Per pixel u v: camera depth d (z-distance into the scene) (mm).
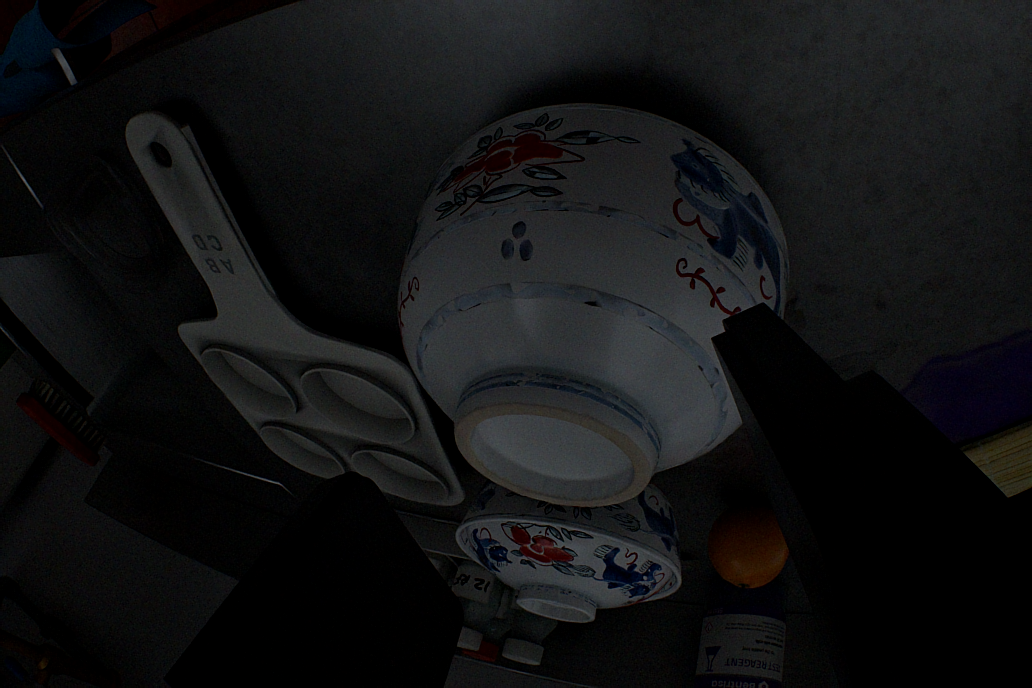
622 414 111
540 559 230
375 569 65
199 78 173
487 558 253
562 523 219
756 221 121
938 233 144
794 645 423
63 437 612
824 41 116
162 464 665
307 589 53
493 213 115
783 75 127
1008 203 126
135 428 625
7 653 522
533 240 109
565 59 142
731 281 110
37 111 206
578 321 110
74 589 598
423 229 132
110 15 303
